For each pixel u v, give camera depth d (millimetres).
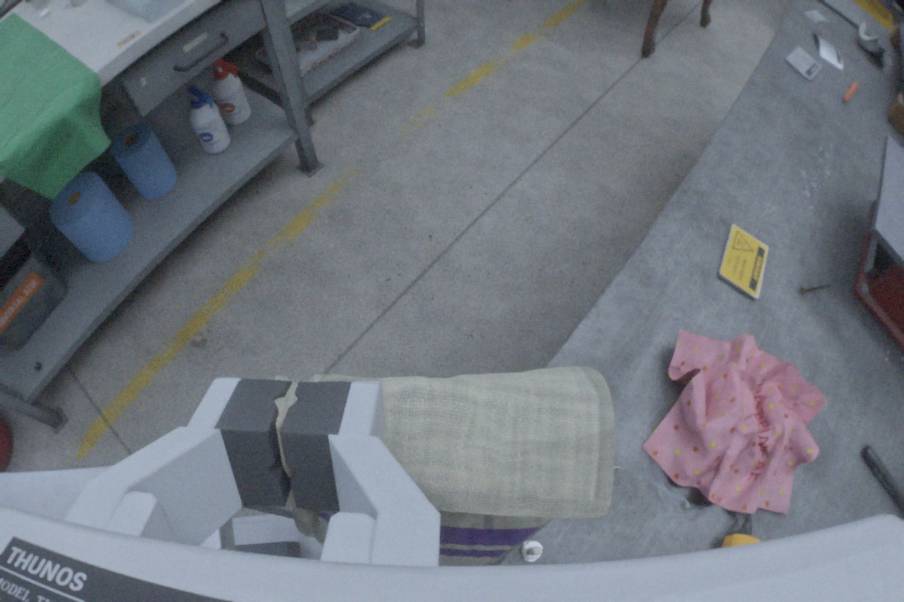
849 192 570
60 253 1384
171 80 997
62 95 785
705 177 581
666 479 465
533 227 1536
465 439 112
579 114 1686
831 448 454
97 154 834
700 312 521
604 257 1491
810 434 463
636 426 486
